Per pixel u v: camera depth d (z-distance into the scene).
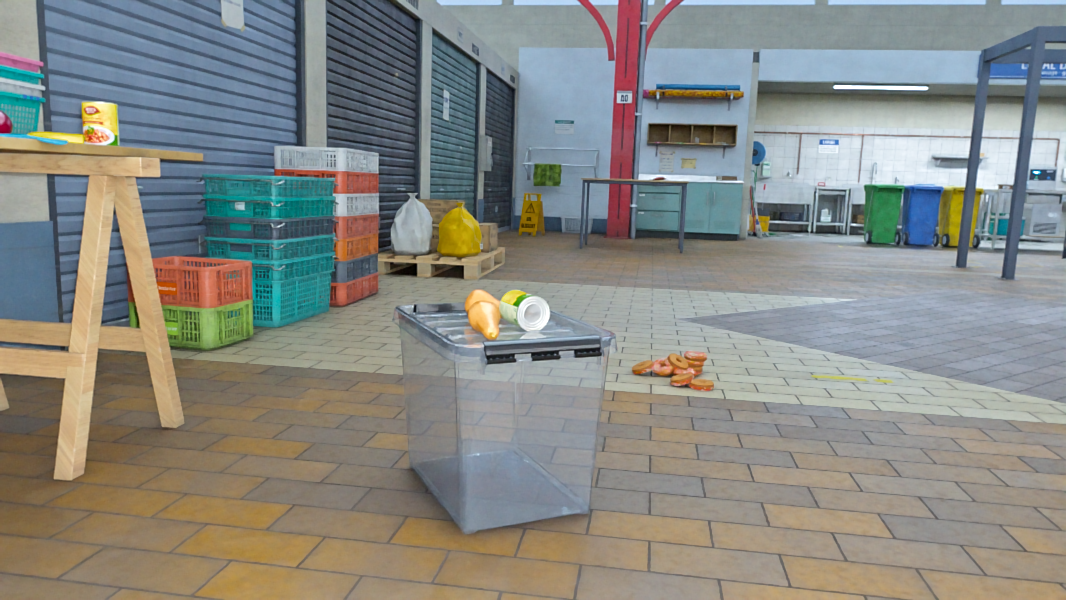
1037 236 11.118
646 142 11.503
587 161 11.681
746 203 11.406
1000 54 7.208
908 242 11.411
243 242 3.409
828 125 14.243
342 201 4.026
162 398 2.024
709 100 11.274
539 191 11.862
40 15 2.665
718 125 11.039
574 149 11.475
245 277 3.205
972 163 7.717
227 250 3.444
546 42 16.082
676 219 11.003
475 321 1.529
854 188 13.724
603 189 11.705
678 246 9.051
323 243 3.803
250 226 3.407
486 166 9.385
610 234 10.635
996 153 13.863
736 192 10.819
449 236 5.589
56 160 1.767
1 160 1.789
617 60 10.280
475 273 5.478
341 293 4.096
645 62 11.337
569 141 11.679
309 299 3.733
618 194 10.539
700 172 11.444
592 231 11.811
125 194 1.815
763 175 14.313
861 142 14.191
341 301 4.103
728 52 11.136
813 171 14.397
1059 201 10.997
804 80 11.031
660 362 2.847
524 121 11.741
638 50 10.463
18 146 1.433
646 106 11.426
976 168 7.718
